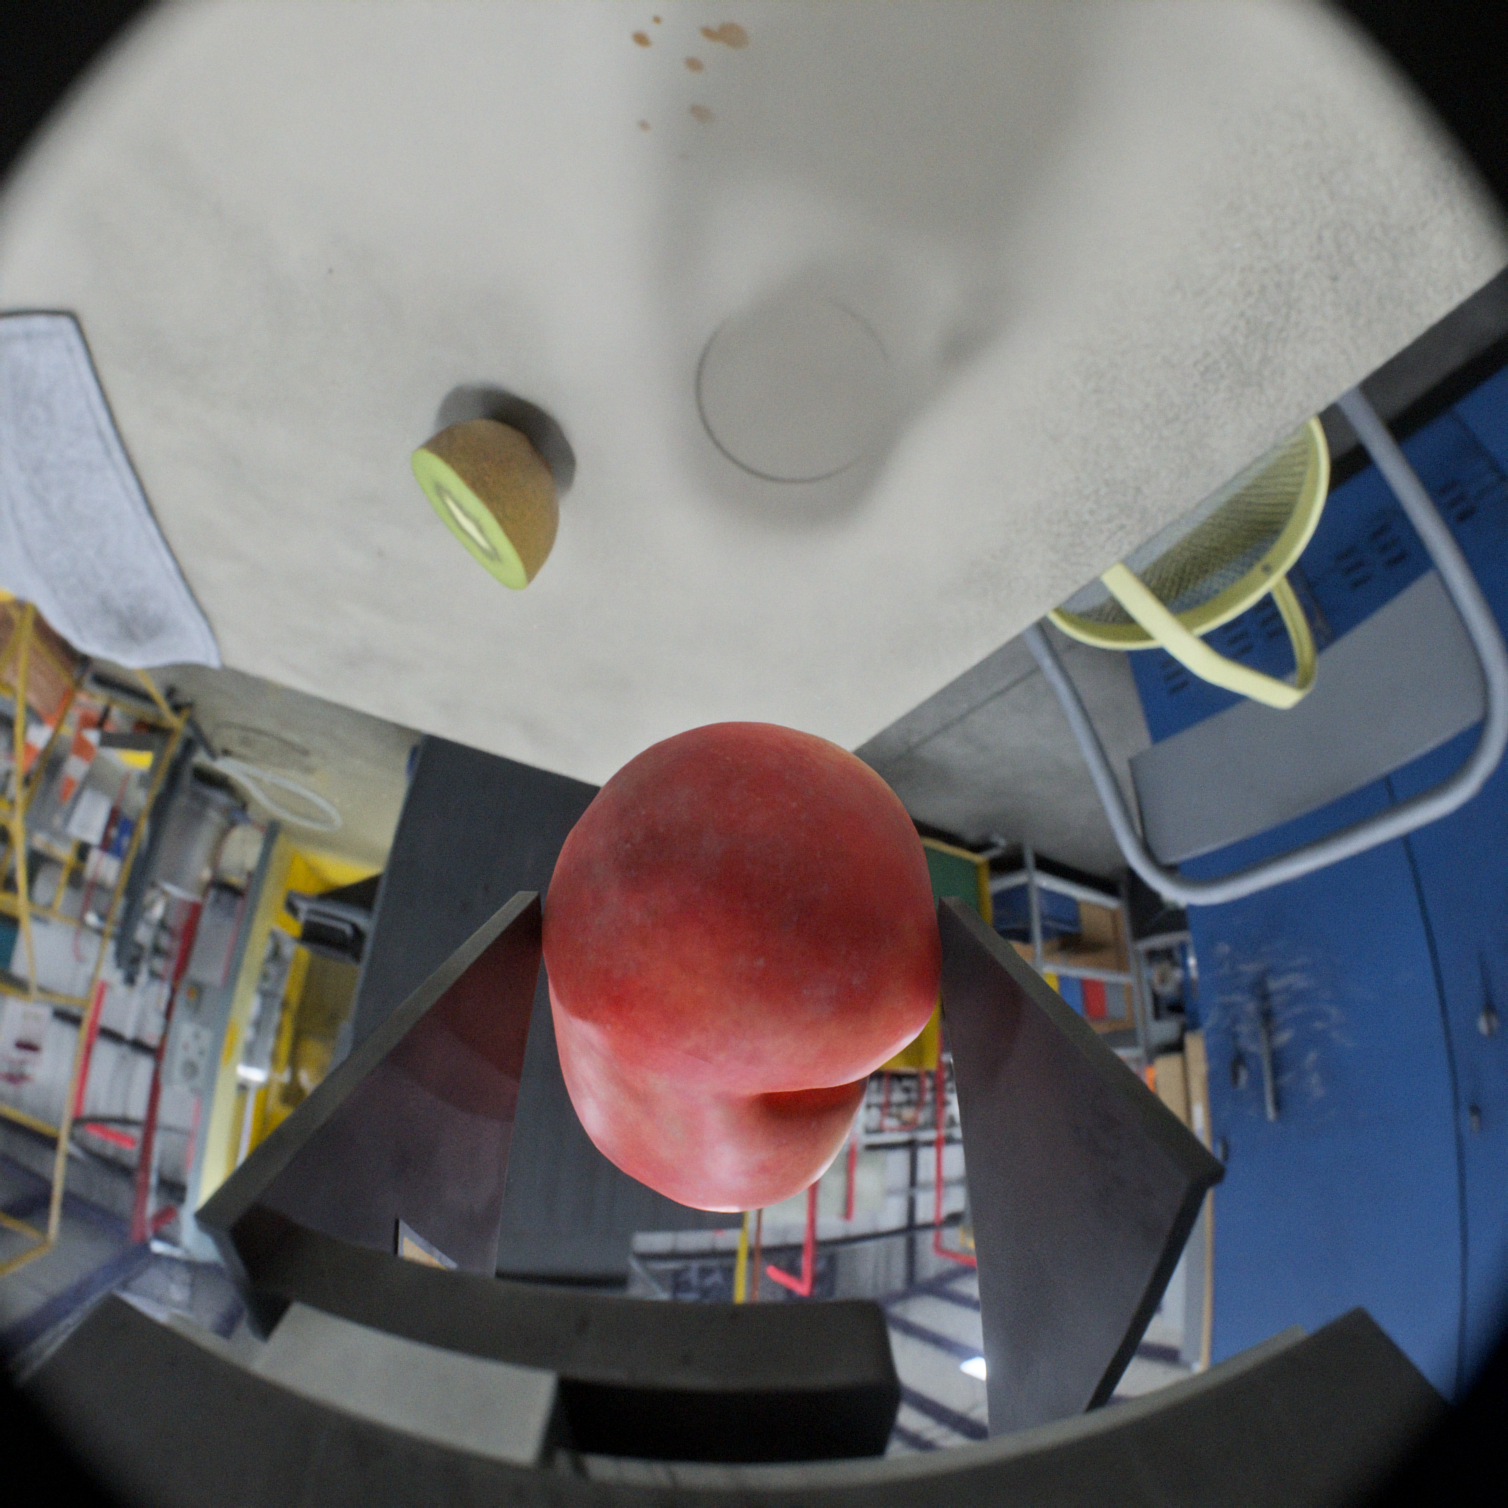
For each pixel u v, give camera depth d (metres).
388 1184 0.051
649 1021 0.082
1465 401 0.468
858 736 0.350
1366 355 0.109
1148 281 0.119
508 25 0.080
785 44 0.087
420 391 0.169
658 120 0.103
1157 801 0.529
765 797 0.088
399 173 0.108
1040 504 0.195
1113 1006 2.532
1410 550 0.585
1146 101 0.080
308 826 3.161
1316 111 0.063
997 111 0.093
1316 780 0.378
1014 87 0.087
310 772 2.397
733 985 0.079
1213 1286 0.616
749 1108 0.086
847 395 0.169
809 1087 0.085
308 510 0.213
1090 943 2.620
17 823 0.940
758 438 0.186
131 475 0.177
